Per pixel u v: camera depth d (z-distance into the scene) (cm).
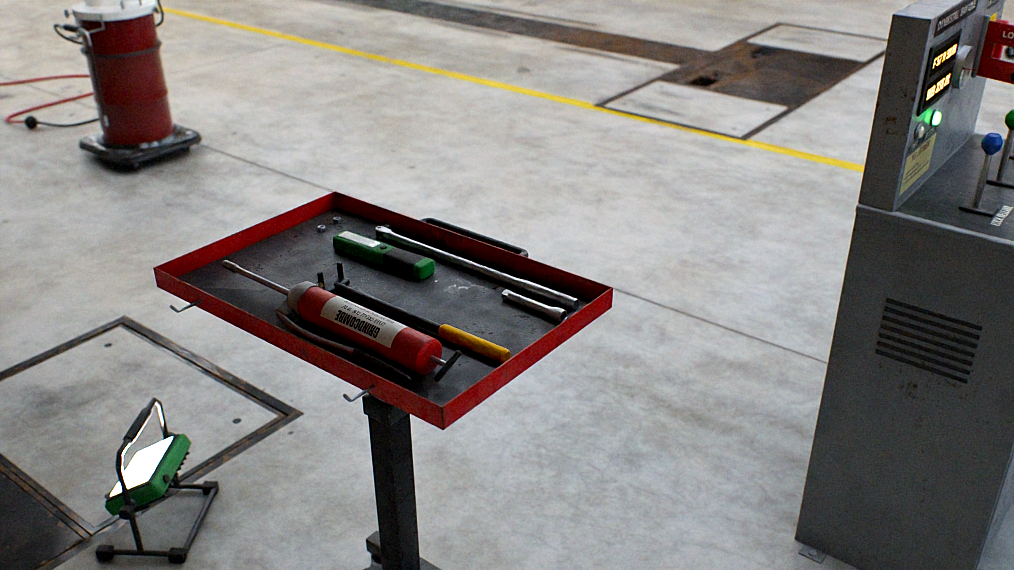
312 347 140.4
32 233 415.2
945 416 209.0
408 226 180.7
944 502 217.3
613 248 399.5
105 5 451.8
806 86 599.3
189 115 554.8
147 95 473.3
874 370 215.5
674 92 589.1
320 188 457.7
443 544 248.3
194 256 167.9
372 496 264.7
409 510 181.7
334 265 170.0
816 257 391.5
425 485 268.7
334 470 274.5
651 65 642.0
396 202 442.6
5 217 430.2
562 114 552.7
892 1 814.3
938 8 187.2
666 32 721.0
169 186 460.9
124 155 470.9
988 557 242.9
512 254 166.3
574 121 541.8
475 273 167.1
